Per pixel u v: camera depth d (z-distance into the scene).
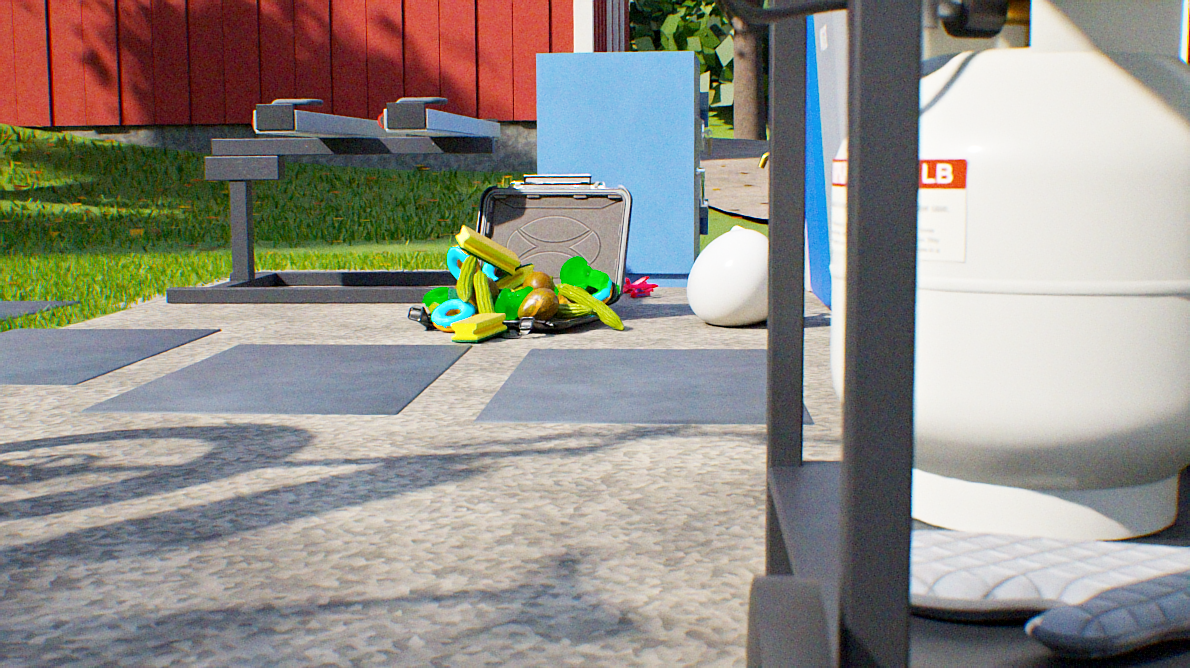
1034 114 0.903
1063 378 0.899
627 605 1.210
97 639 1.129
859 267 0.622
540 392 2.306
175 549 1.394
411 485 1.667
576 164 4.236
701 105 4.595
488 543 1.411
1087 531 0.959
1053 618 0.734
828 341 2.963
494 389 2.368
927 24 0.959
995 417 0.918
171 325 3.342
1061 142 0.887
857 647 0.643
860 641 0.643
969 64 0.957
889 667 0.643
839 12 2.806
